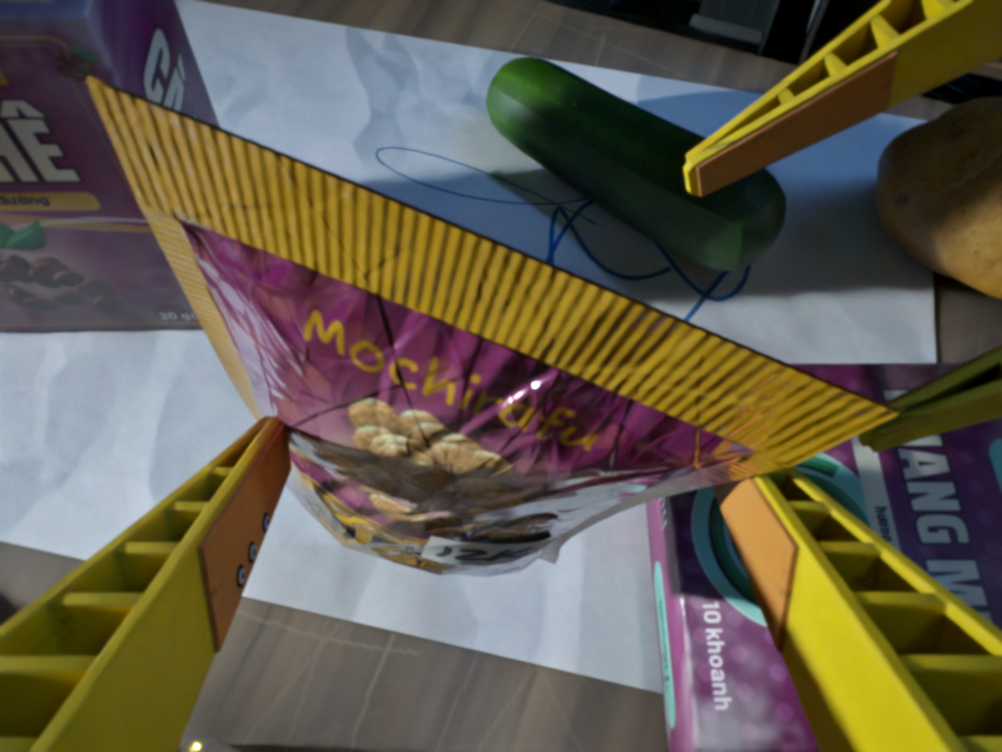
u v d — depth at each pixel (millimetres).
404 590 300
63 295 328
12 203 282
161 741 112
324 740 276
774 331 356
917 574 116
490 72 431
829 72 202
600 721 280
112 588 122
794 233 382
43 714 99
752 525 144
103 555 120
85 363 343
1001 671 97
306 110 416
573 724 280
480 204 388
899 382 294
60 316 340
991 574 261
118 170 270
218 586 131
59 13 222
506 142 407
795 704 242
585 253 375
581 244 377
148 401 335
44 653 109
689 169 205
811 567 120
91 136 257
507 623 295
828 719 114
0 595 298
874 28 201
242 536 143
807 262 374
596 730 279
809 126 206
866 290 367
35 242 300
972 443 283
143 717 106
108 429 329
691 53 441
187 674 121
